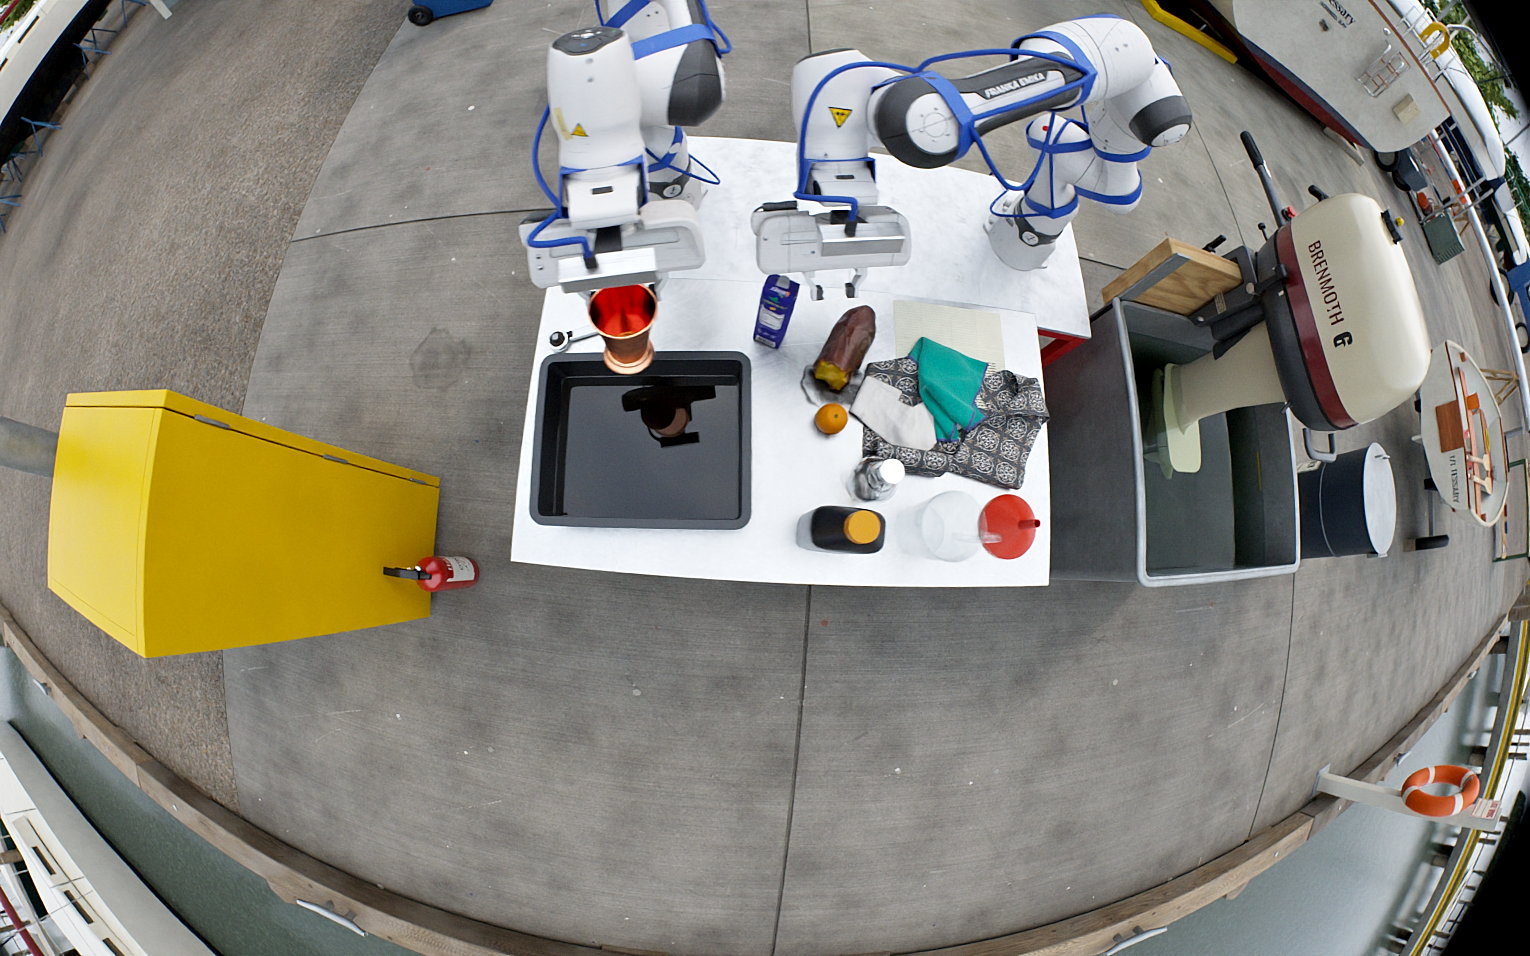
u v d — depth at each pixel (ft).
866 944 4.461
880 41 6.622
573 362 2.632
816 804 4.847
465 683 5.111
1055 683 4.995
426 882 4.624
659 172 3.126
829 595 5.242
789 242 2.064
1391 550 4.930
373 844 4.700
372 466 4.091
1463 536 4.673
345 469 3.701
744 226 3.663
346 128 6.583
